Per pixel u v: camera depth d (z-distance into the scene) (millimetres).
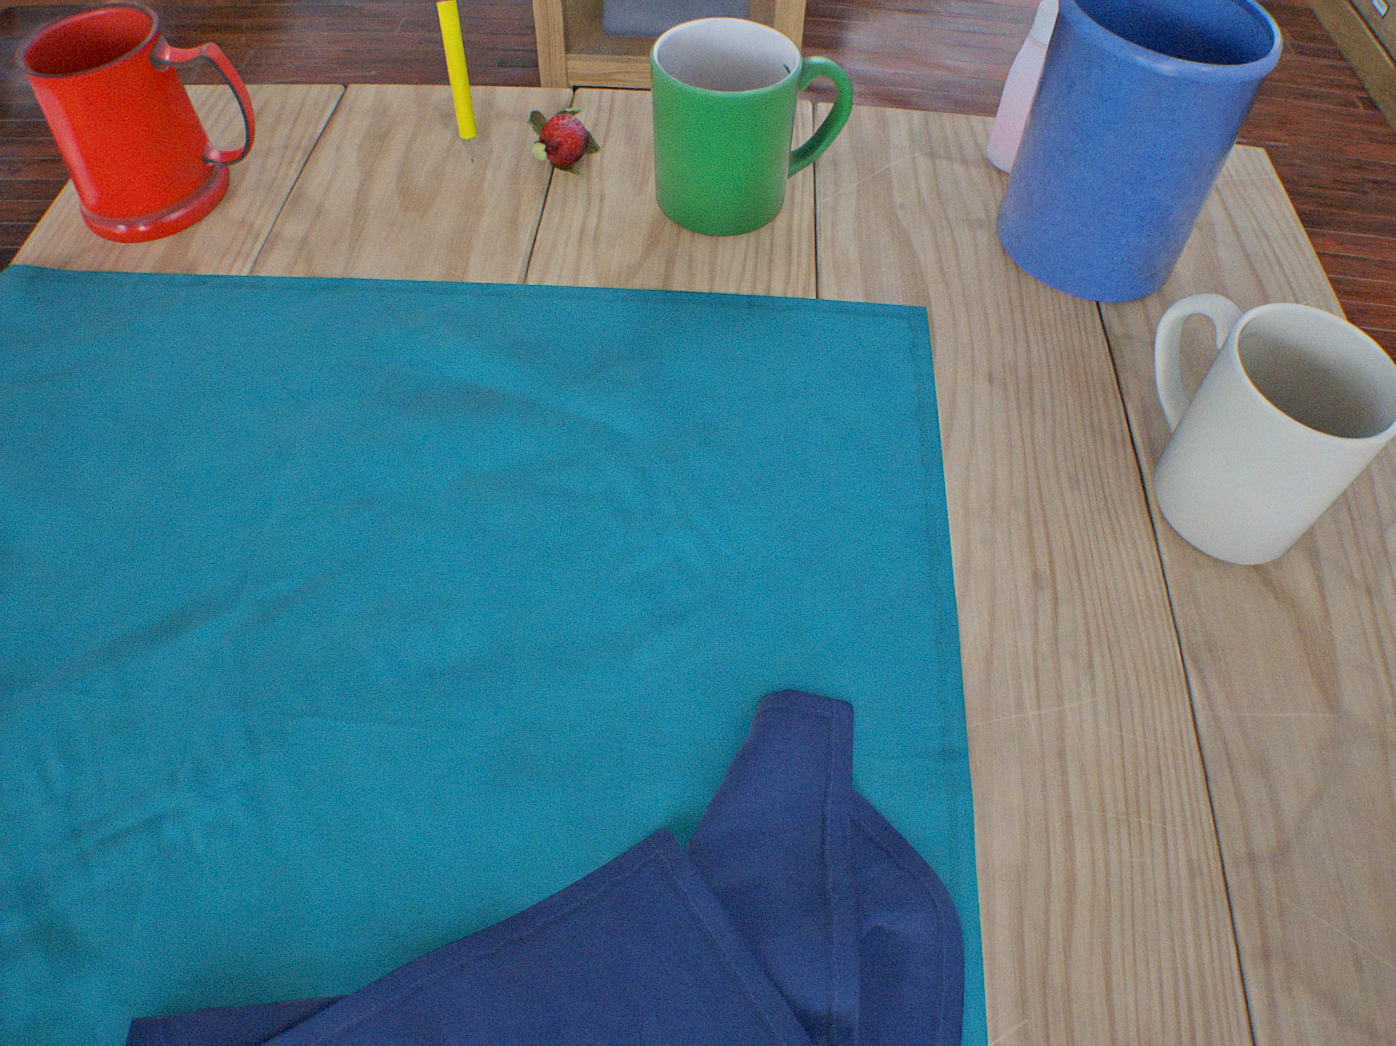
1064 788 380
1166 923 349
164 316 517
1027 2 2250
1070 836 369
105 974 326
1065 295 544
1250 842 367
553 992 323
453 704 393
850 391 496
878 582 432
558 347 508
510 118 627
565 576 430
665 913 339
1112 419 492
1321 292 556
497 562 433
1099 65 441
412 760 379
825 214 577
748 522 448
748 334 516
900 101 1967
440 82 1971
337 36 2083
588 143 589
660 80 495
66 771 369
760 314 525
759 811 363
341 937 339
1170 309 443
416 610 418
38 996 320
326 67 2007
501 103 638
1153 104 437
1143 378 509
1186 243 527
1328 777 382
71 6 2189
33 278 531
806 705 389
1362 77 2122
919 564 438
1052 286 541
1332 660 414
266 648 405
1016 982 337
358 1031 314
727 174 522
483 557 434
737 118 493
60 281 533
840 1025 322
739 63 545
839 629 417
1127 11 499
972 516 455
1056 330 527
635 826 367
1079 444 481
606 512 449
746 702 398
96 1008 319
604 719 392
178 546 432
